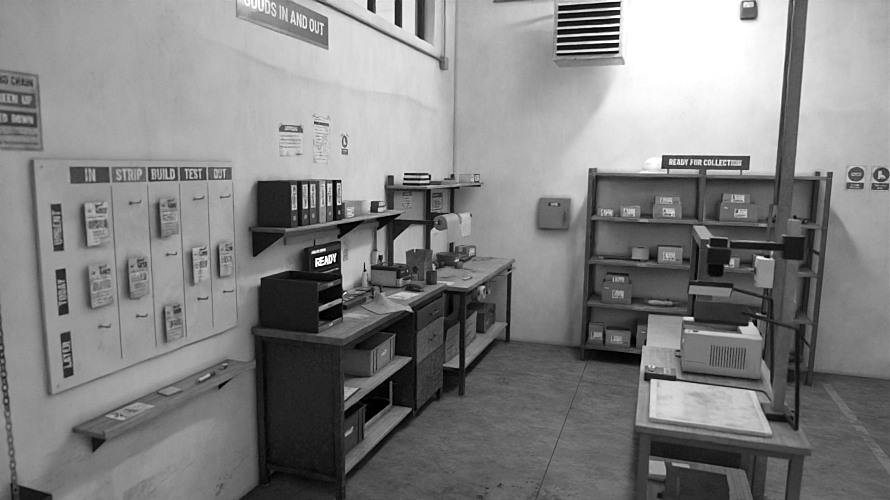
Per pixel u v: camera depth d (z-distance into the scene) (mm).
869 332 5243
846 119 5105
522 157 6075
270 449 3364
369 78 4414
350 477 3500
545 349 6043
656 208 5345
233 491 3197
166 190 2616
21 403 2066
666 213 5321
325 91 3848
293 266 3621
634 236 5810
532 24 5880
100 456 2388
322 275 3404
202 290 2865
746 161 5011
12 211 2001
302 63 3584
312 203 3374
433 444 3936
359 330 3247
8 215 1989
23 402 2073
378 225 4656
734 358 2794
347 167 4180
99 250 2312
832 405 4644
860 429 4204
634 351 5511
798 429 2127
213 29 2857
